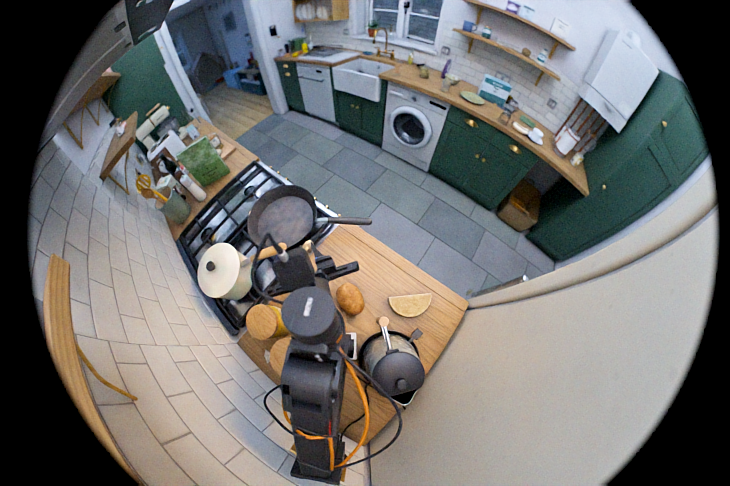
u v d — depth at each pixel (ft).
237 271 1.623
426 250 5.432
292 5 4.032
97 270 0.454
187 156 1.987
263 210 2.290
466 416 0.797
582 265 0.731
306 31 5.770
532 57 2.809
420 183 6.475
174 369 0.667
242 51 8.532
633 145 1.448
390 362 1.144
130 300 0.683
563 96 2.981
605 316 0.416
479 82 4.469
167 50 2.137
